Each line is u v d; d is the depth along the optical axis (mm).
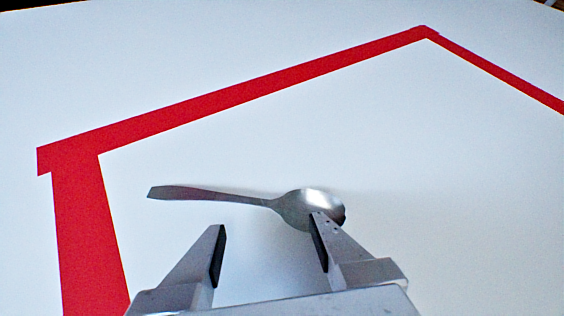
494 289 124
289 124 186
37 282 111
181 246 125
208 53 237
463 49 283
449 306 118
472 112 212
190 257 91
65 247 120
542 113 219
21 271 113
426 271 127
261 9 308
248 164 160
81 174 146
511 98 230
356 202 149
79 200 136
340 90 217
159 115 180
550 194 164
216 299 112
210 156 161
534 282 128
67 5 275
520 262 134
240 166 158
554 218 153
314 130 184
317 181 156
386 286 59
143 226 130
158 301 70
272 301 57
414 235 139
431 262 130
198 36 255
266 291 116
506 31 325
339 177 159
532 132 202
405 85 229
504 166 176
